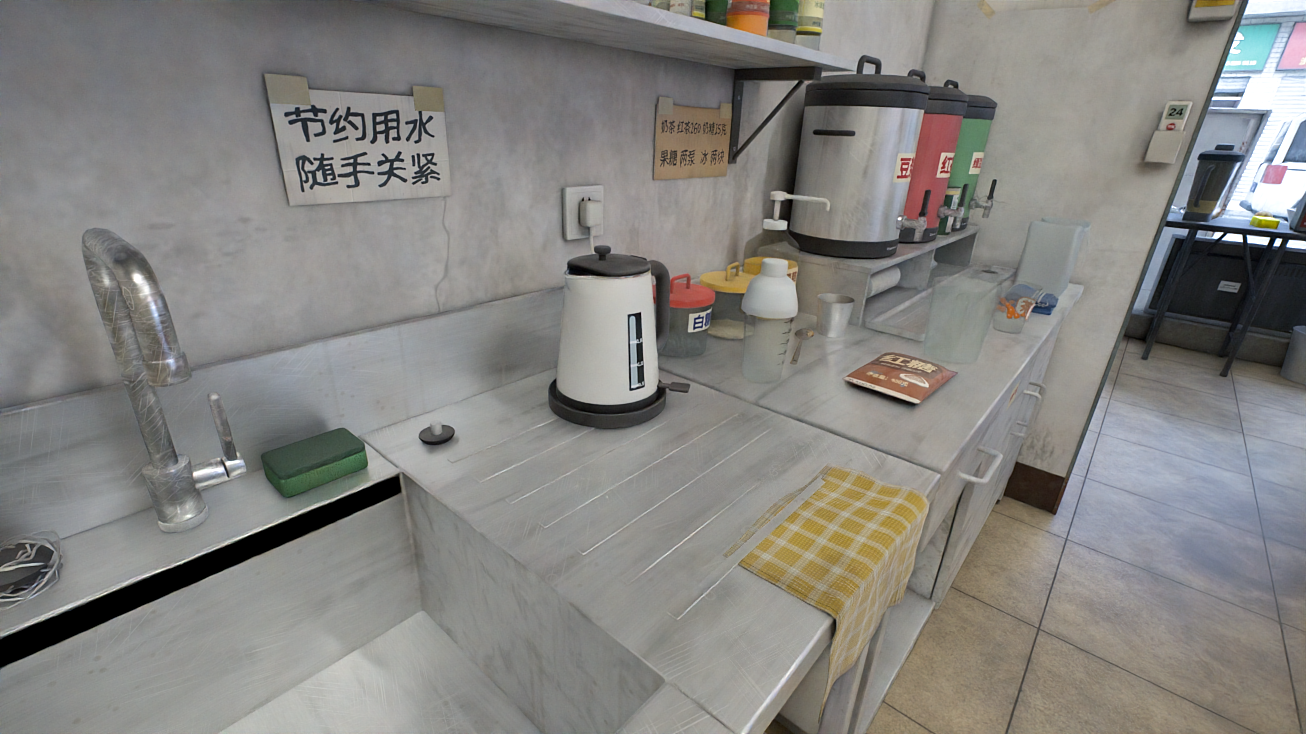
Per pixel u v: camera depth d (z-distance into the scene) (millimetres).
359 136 674
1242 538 1927
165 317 380
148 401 537
